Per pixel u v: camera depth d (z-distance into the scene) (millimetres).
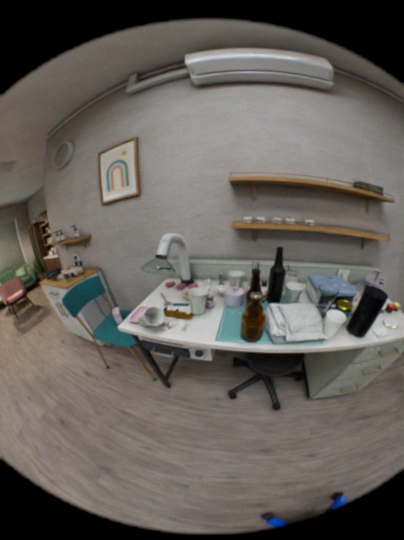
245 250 939
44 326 1487
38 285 2918
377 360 415
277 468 294
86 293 991
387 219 589
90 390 824
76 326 1214
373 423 314
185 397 880
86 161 807
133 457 379
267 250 908
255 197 774
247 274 923
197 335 558
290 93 354
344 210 675
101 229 1079
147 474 271
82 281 970
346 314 481
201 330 582
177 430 626
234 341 517
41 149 822
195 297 623
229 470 336
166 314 675
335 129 426
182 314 663
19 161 725
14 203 1941
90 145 730
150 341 634
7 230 2024
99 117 583
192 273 999
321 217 737
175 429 633
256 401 811
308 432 489
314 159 584
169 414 742
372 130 305
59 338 1331
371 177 507
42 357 1001
